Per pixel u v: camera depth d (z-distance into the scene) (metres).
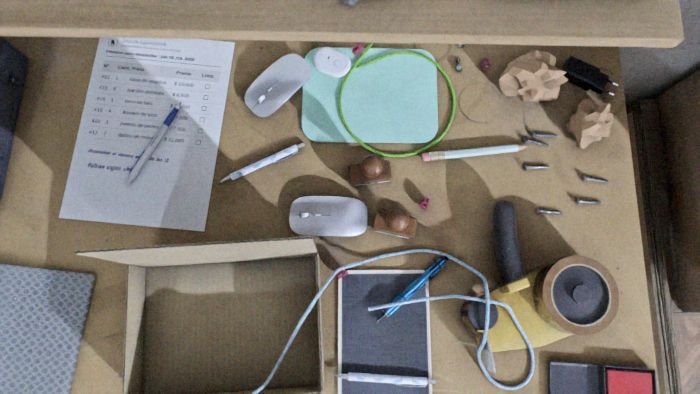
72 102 0.997
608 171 0.994
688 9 0.994
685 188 1.205
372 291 0.928
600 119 0.977
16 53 0.966
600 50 1.051
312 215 0.937
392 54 1.028
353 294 0.926
